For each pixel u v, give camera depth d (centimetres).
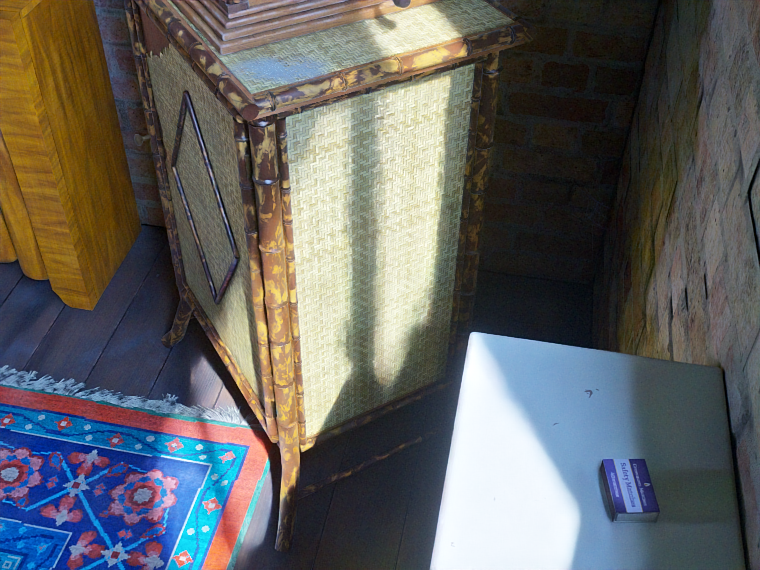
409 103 123.3
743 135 92.6
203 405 194.1
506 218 215.0
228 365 169.0
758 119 87.6
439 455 185.1
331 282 137.0
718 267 95.7
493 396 83.6
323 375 149.7
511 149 202.4
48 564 164.9
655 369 86.4
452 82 125.0
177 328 199.0
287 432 152.4
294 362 143.3
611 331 174.3
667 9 161.4
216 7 116.0
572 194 207.3
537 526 73.4
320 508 175.3
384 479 180.6
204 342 208.0
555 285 223.9
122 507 174.0
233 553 167.0
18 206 197.3
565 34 181.9
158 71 146.2
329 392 153.3
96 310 215.3
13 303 216.7
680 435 80.5
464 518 73.9
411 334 155.3
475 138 133.1
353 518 173.8
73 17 187.4
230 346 167.6
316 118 116.7
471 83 127.0
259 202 120.1
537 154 201.8
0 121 181.7
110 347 206.4
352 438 188.0
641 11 175.7
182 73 133.9
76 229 201.6
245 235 133.2
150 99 155.1
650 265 140.6
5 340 207.6
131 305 216.7
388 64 112.7
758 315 78.6
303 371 146.4
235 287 149.1
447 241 145.2
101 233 214.2
